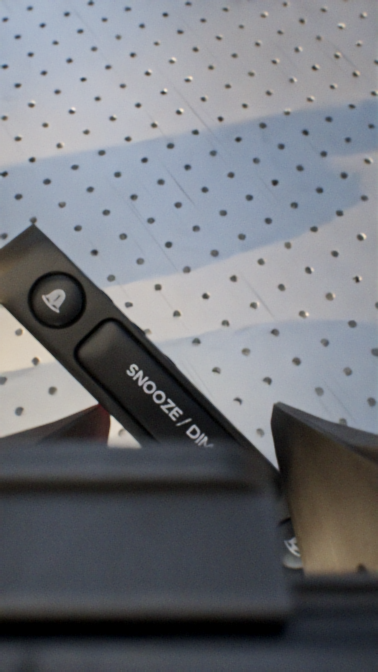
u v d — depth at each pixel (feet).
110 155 1.174
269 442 0.950
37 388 0.984
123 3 1.343
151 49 1.287
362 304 1.048
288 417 0.424
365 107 1.225
